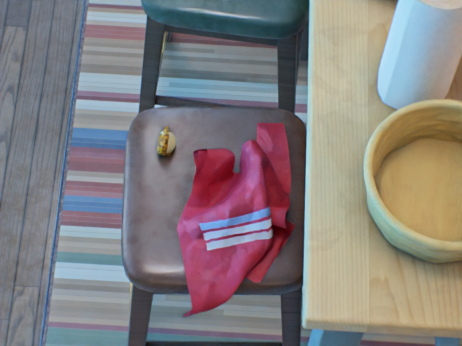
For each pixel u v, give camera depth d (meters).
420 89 1.768
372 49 1.876
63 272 2.657
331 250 1.716
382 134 1.708
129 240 2.016
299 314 2.140
